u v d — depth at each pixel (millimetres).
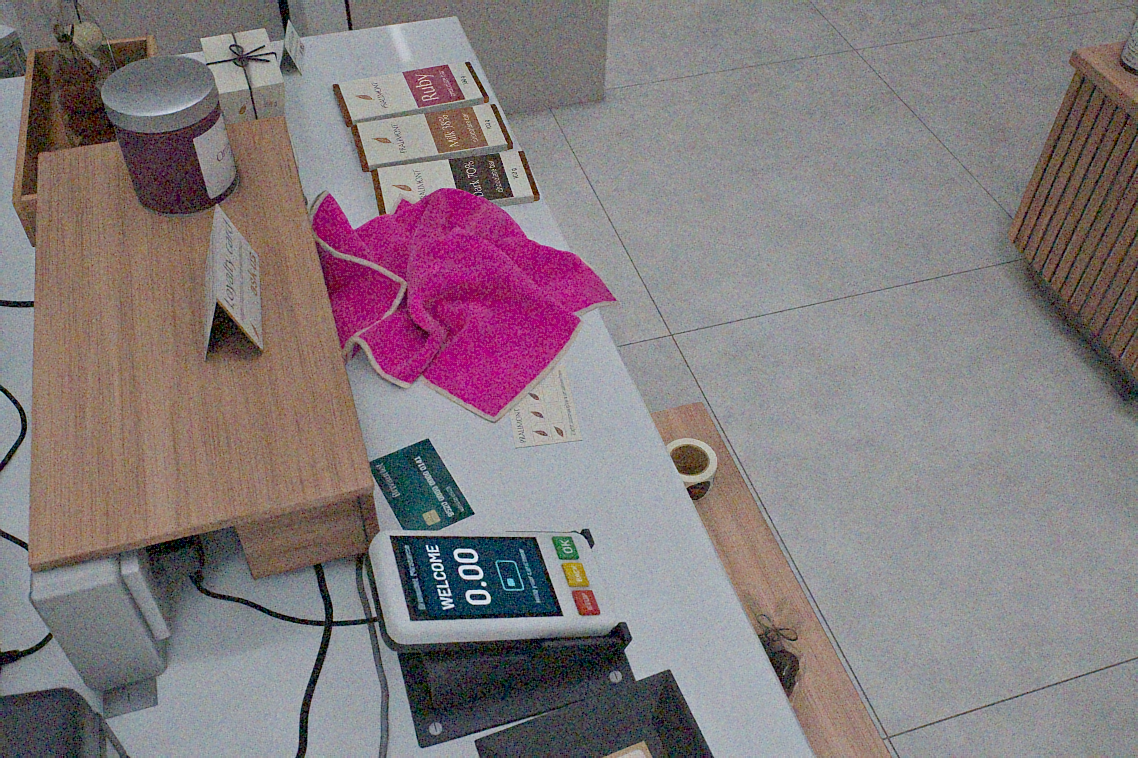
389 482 833
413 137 1128
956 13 3120
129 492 662
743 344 2183
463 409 887
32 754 563
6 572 772
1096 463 1992
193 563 699
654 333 2199
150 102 782
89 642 667
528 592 692
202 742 690
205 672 723
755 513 1142
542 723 688
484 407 885
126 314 767
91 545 635
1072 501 1931
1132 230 1957
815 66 2908
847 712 992
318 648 737
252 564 726
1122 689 1684
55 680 717
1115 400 2100
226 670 724
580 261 1003
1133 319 2001
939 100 2808
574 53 2654
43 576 633
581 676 721
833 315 2247
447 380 904
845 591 1794
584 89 2740
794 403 2077
